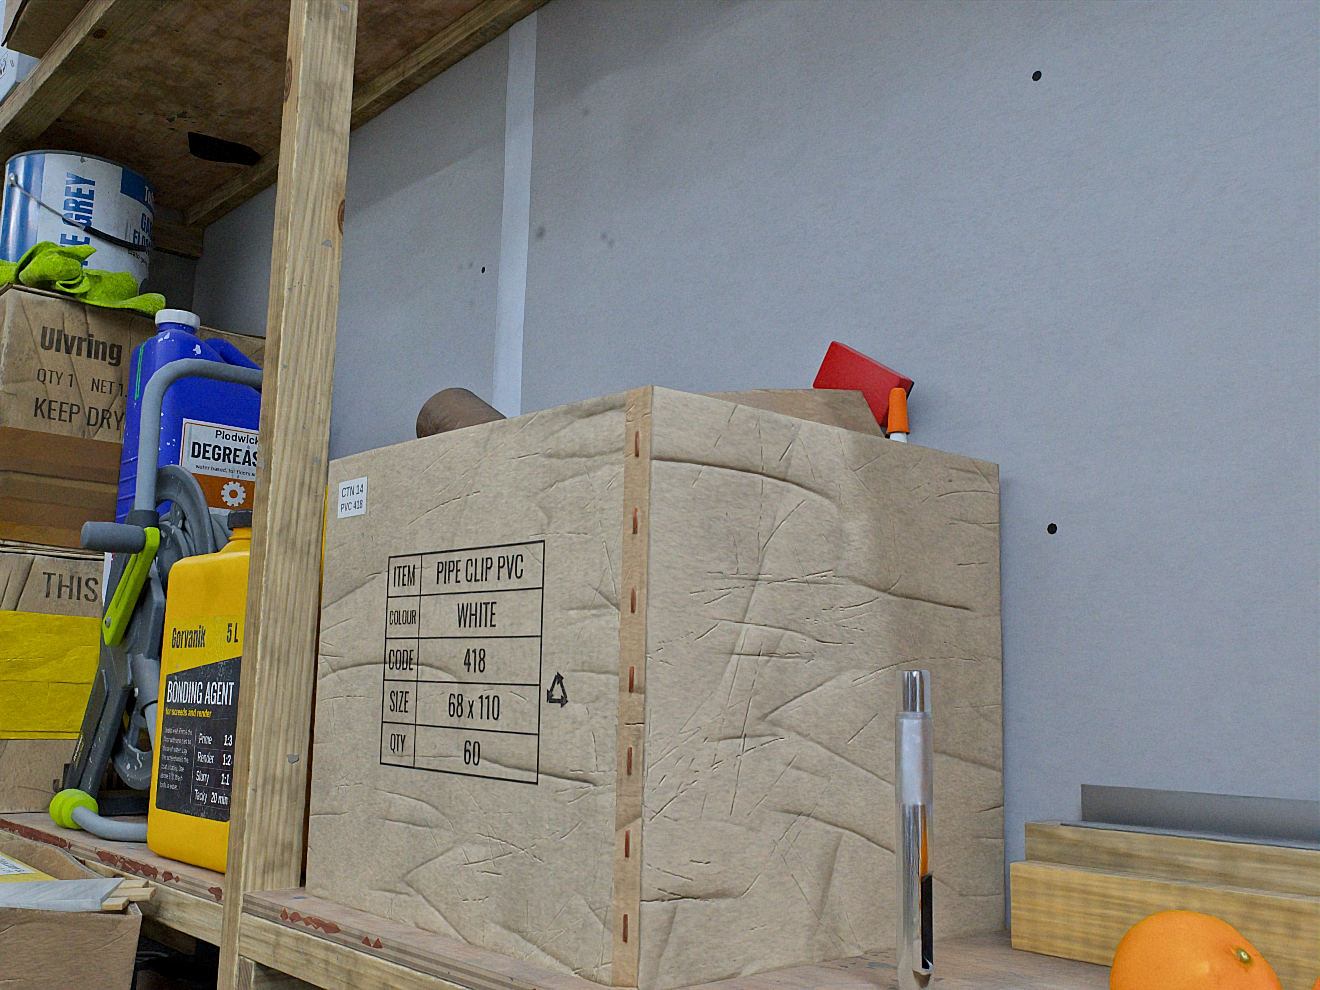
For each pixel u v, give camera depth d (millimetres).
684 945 573
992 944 690
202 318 1863
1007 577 782
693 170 1058
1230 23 717
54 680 1290
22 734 1267
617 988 562
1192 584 694
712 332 1015
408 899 709
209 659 922
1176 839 647
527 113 1260
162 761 962
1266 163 692
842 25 948
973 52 852
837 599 665
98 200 1580
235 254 1797
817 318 930
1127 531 726
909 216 876
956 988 581
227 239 1827
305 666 851
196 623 947
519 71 1282
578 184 1181
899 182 887
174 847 924
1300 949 571
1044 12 813
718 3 1060
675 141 1081
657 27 1120
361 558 797
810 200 951
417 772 716
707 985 576
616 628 593
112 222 1590
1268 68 697
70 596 1311
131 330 1465
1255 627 665
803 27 979
